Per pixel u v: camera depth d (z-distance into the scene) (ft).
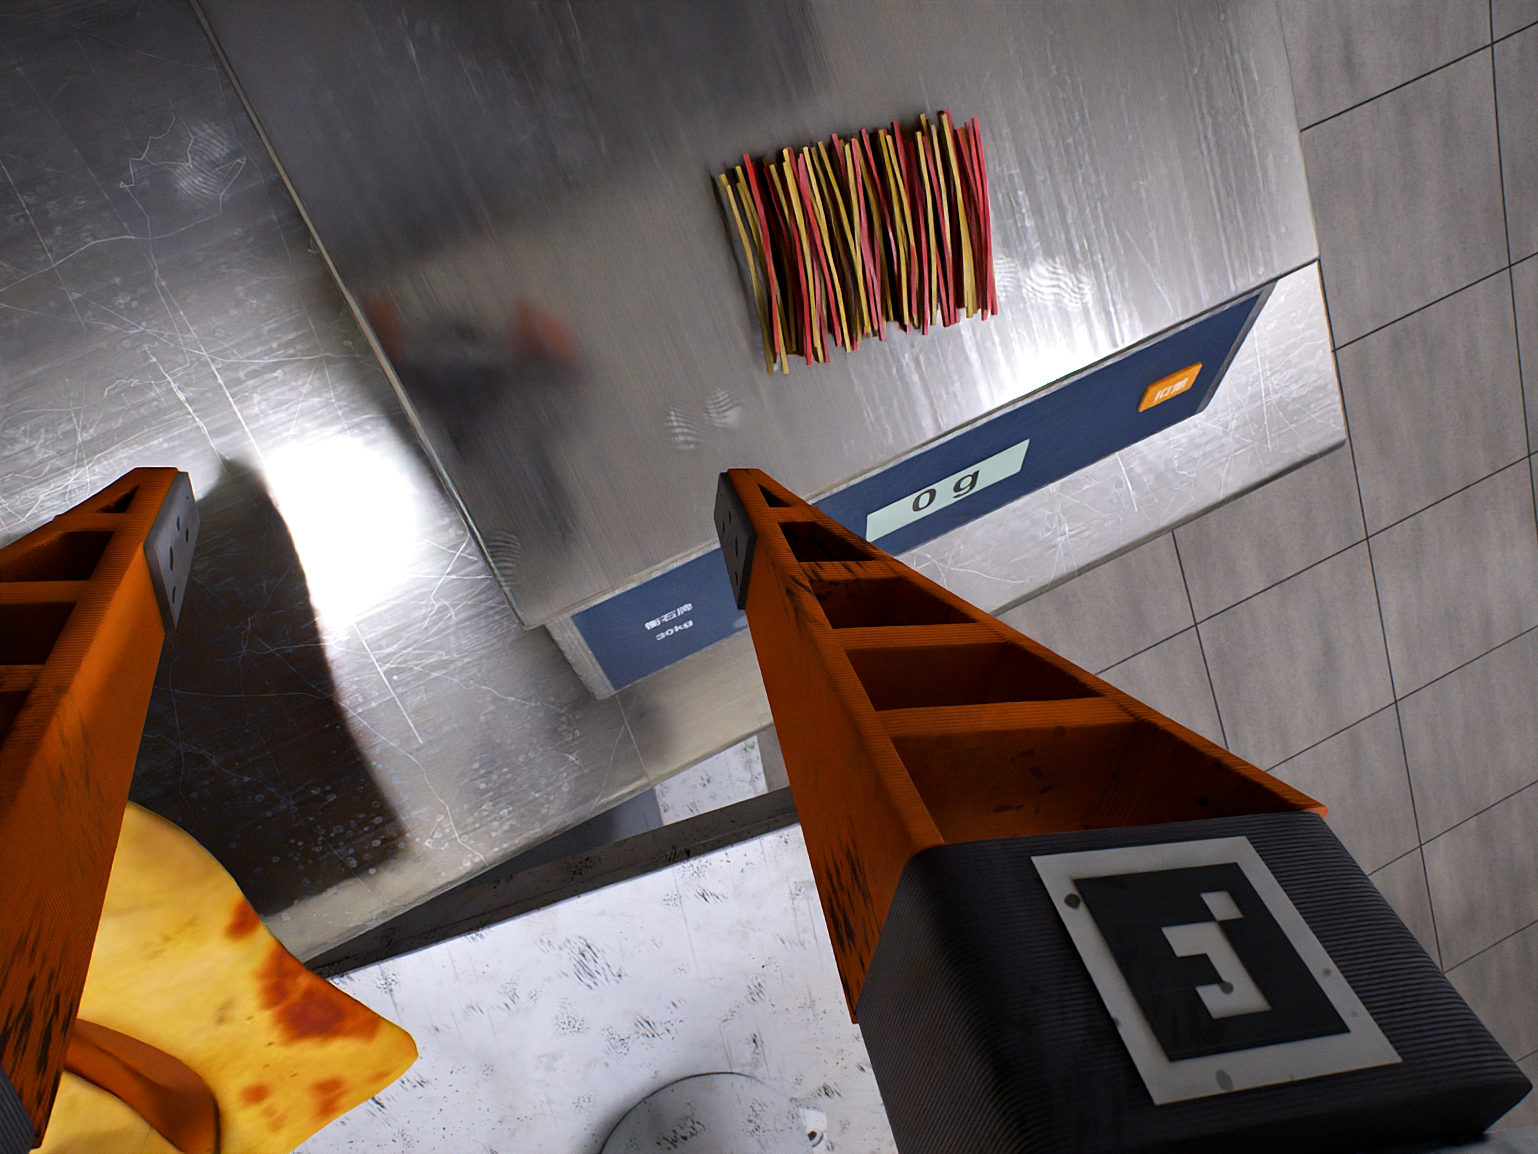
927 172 1.179
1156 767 0.312
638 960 2.319
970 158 1.150
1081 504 1.772
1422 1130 0.237
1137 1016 0.226
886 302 1.189
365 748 1.562
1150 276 1.288
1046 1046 0.219
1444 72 4.695
